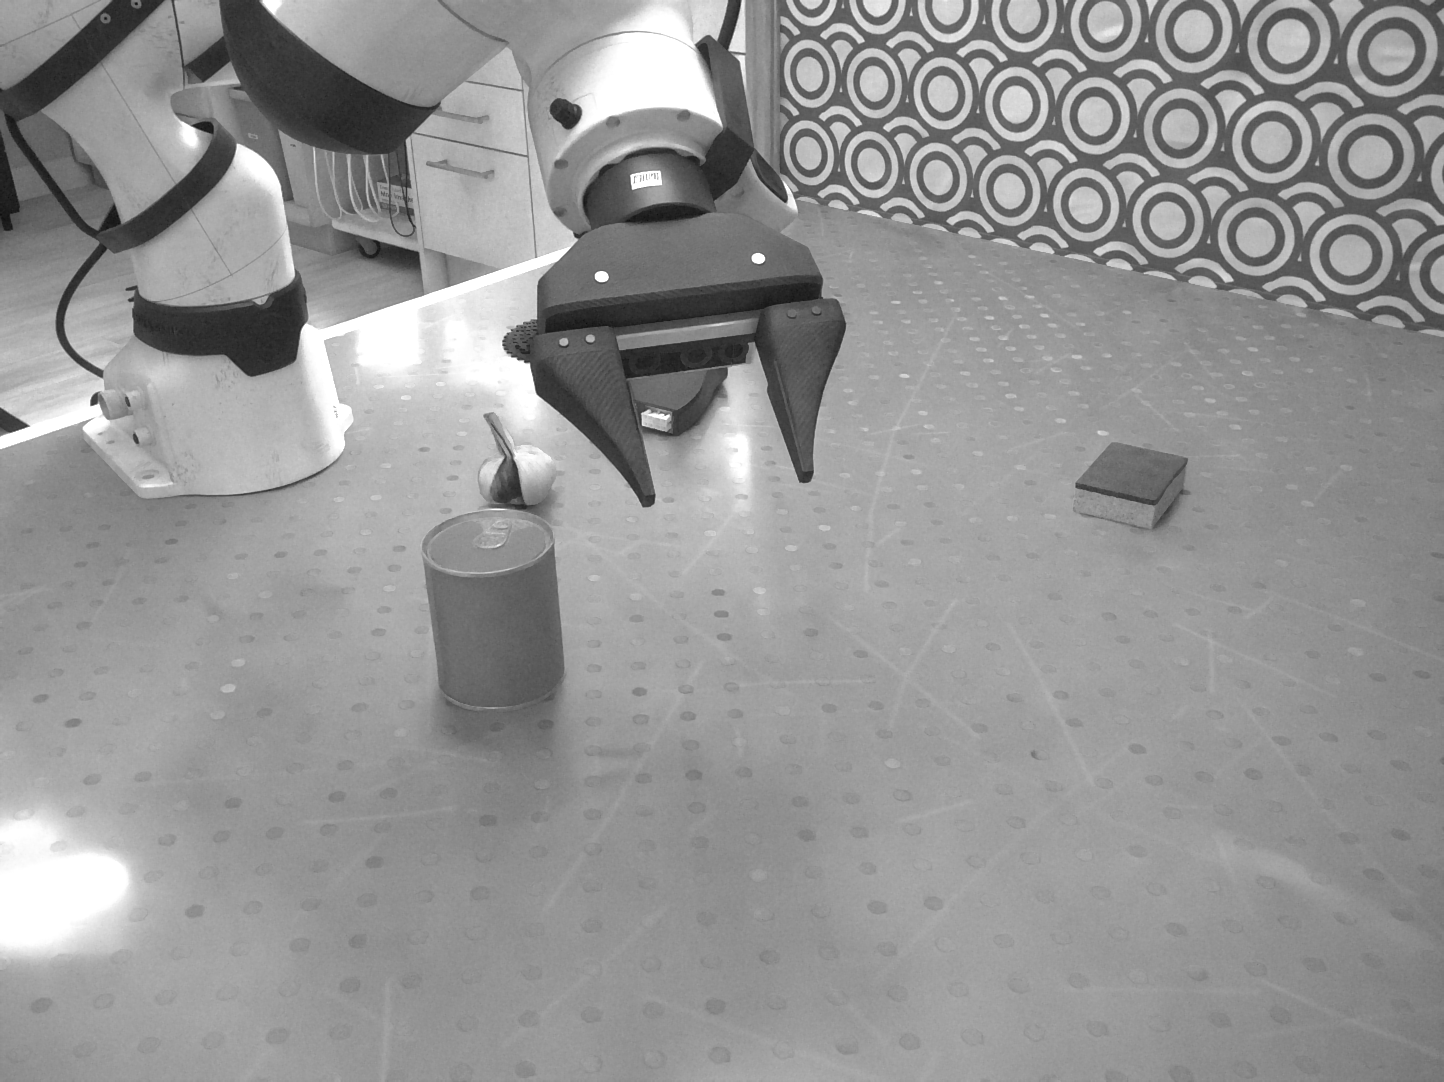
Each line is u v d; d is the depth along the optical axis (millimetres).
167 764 777
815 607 910
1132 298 1408
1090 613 899
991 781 754
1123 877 689
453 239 3448
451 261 3588
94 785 762
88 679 850
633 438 571
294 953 653
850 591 926
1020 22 1460
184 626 901
